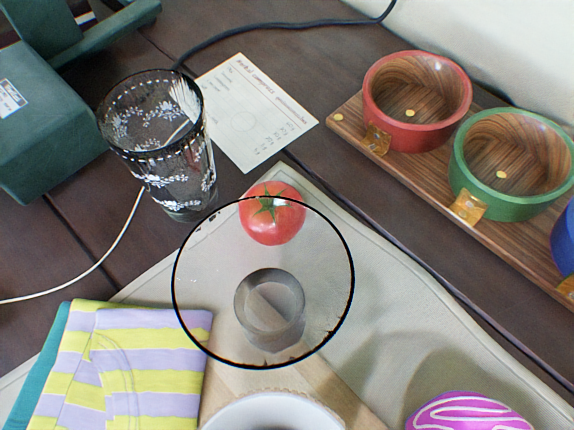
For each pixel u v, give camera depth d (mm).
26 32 494
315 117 498
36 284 428
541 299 388
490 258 409
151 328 380
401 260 413
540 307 385
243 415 278
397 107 475
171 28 582
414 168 445
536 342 372
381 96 484
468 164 437
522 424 317
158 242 440
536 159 434
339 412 354
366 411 353
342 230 431
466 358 369
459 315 386
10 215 466
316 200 448
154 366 363
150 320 382
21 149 411
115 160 490
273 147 482
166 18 592
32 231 455
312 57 541
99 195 470
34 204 470
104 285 422
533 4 426
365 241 424
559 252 379
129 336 379
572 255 361
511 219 405
